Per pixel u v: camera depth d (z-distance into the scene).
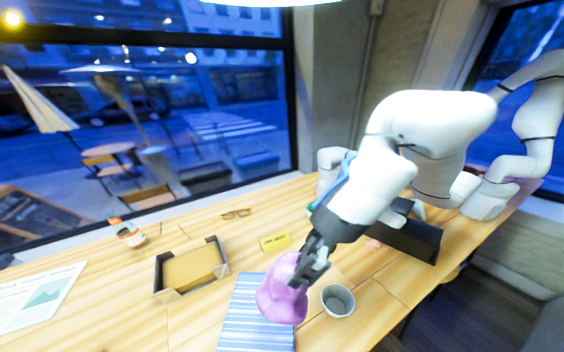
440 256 0.571
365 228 0.226
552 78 0.574
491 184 0.621
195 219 0.808
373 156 0.206
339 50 1.308
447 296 1.247
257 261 0.594
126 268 0.599
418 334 1.072
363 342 0.394
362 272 0.539
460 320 1.121
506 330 1.065
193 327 0.438
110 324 0.454
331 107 1.546
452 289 1.286
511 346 1.002
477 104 0.152
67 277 0.576
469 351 0.994
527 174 0.557
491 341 1.025
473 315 1.140
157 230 0.758
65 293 0.529
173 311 0.473
